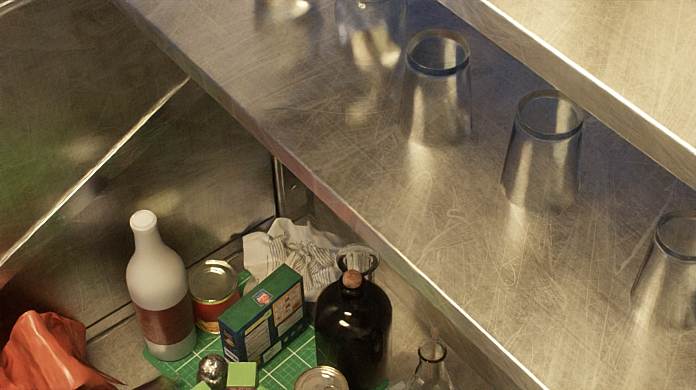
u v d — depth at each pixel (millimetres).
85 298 1705
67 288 1667
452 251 1041
